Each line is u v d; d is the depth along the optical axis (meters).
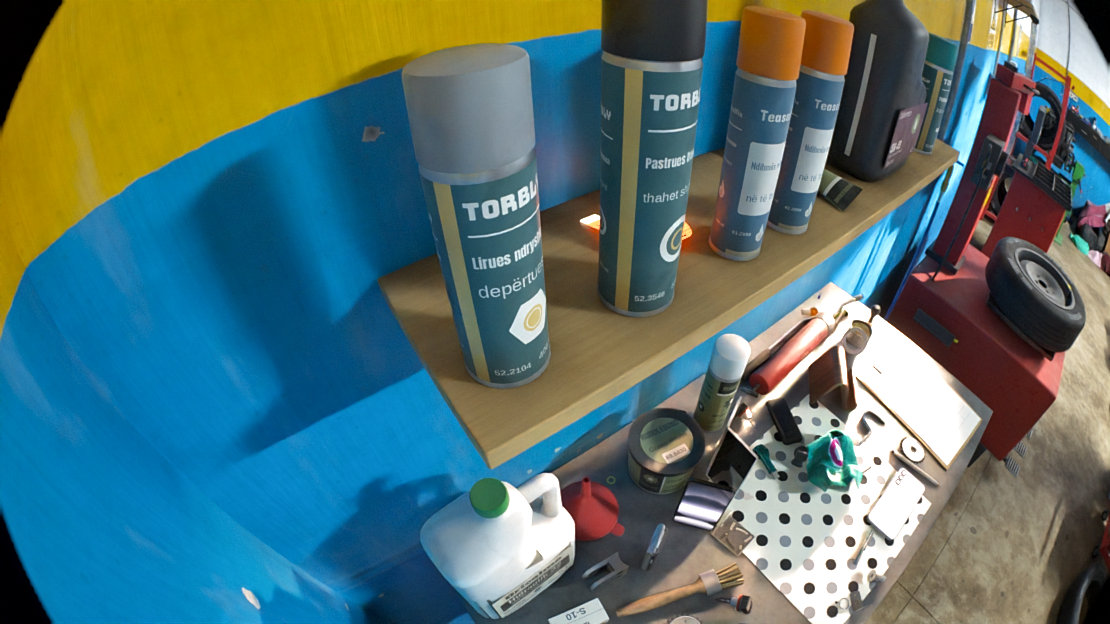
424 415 0.582
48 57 0.121
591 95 0.448
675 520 0.787
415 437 0.596
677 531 0.778
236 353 0.376
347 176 0.356
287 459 0.483
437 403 0.583
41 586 0.087
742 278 0.417
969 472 1.630
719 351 0.783
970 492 1.559
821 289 1.214
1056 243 3.029
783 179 0.435
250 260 0.341
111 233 0.244
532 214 0.261
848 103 0.513
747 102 0.336
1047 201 1.926
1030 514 1.388
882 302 2.002
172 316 0.316
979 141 1.329
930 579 1.331
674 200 0.316
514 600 0.633
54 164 0.178
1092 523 1.171
